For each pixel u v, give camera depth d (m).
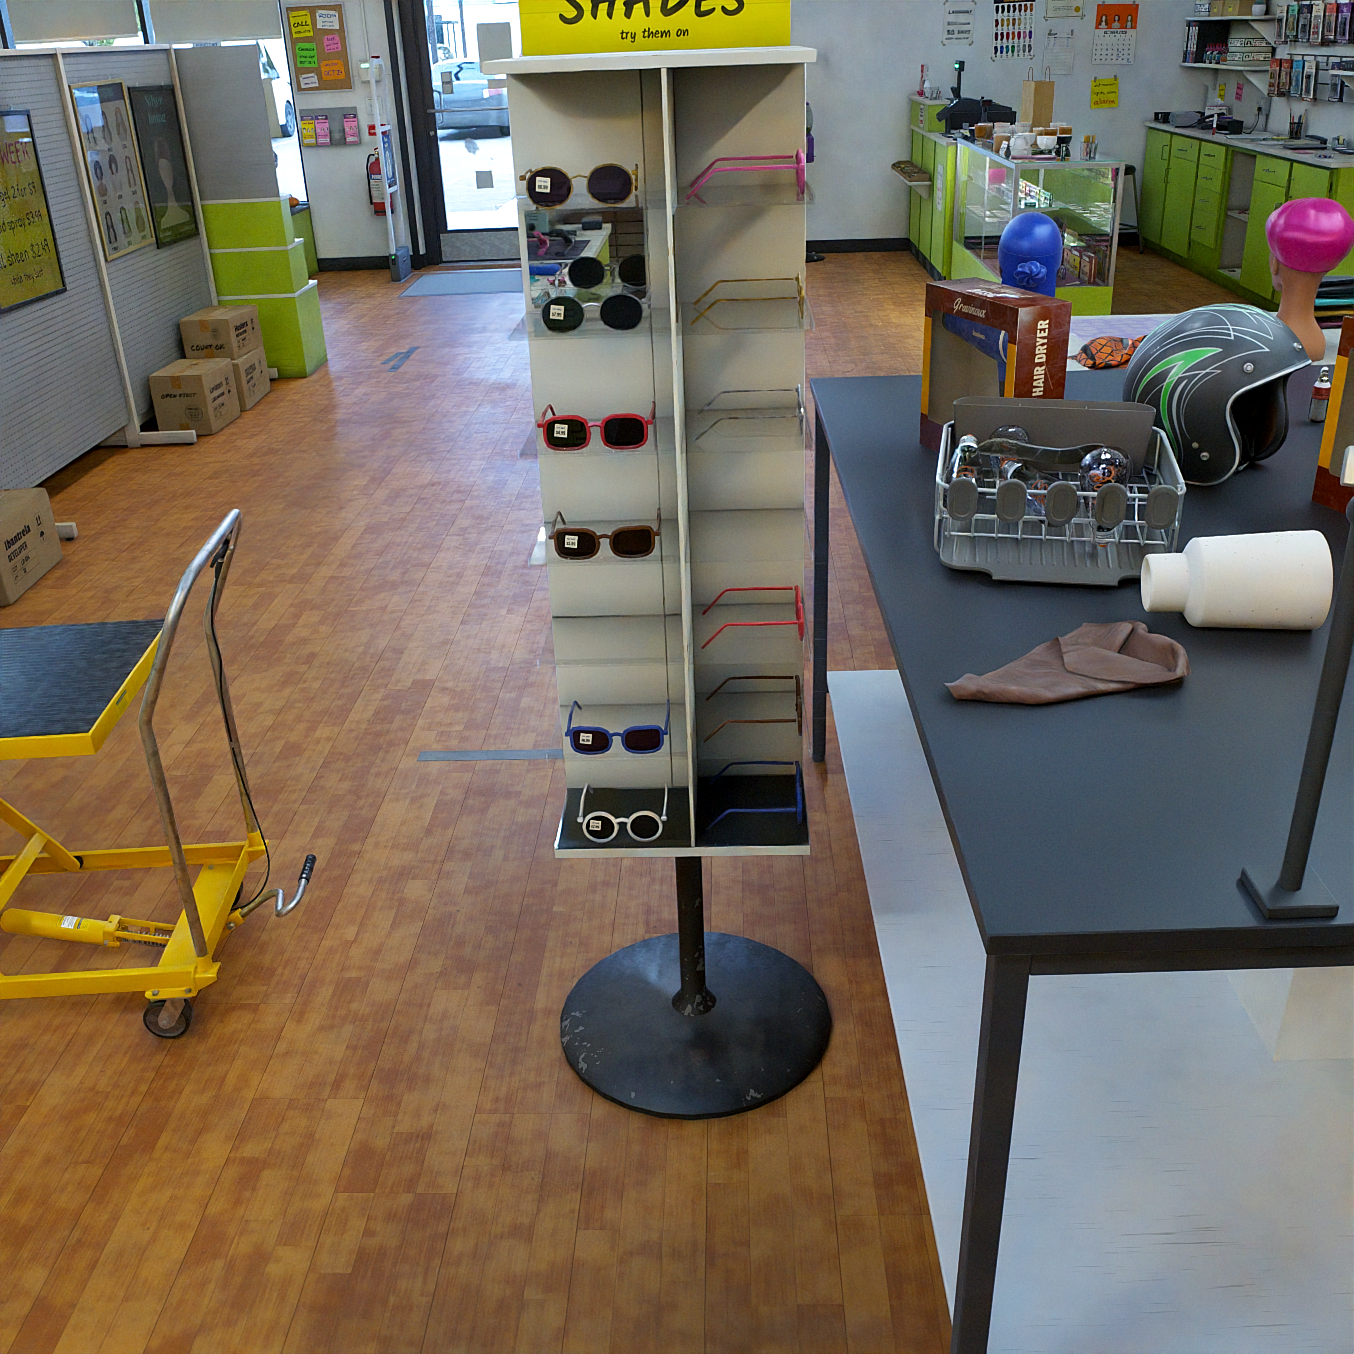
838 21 9.404
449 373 6.916
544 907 2.654
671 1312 1.798
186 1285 1.860
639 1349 1.748
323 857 2.843
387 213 9.399
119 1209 1.987
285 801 3.059
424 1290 1.843
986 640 1.570
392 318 8.364
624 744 1.880
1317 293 3.529
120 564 4.519
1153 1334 1.487
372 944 2.563
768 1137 2.081
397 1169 2.046
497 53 9.648
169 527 4.851
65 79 5.201
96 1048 2.316
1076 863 1.151
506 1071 2.235
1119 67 9.482
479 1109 2.157
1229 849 1.161
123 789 3.134
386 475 5.329
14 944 2.596
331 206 10.024
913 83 9.574
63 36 9.639
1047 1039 1.933
